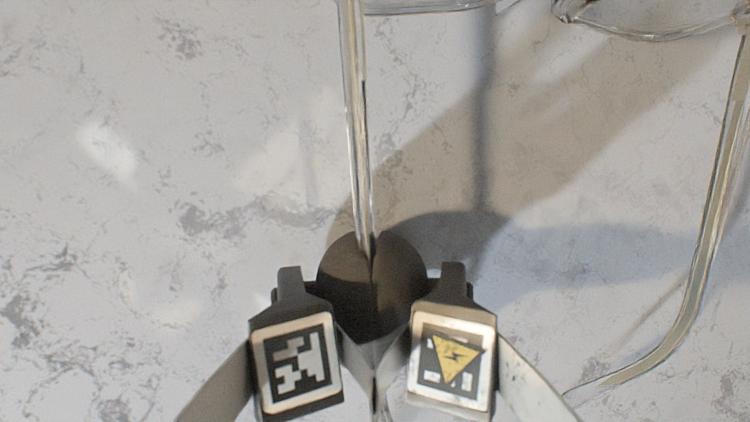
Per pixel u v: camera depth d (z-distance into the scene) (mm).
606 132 197
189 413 85
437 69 173
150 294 155
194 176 155
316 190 166
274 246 165
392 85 169
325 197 168
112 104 146
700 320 224
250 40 155
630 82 198
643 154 204
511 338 196
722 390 234
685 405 228
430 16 170
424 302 116
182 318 159
